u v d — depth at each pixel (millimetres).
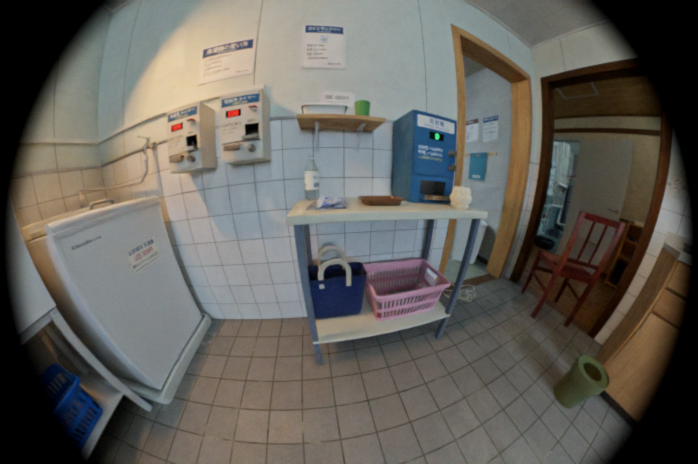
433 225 953
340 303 792
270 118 648
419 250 1072
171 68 400
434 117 575
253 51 490
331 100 667
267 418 482
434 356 782
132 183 530
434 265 1147
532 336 729
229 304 967
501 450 264
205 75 479
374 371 736
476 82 1306
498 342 773
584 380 238
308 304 606
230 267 880
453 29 537
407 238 1020
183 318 709
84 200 359
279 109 644
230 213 776
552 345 609
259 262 904
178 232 739
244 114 518
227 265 872
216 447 309
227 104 484
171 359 531
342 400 596
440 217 549
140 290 458
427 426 451
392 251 1035
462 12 475
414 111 559
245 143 562
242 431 404
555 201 2581
